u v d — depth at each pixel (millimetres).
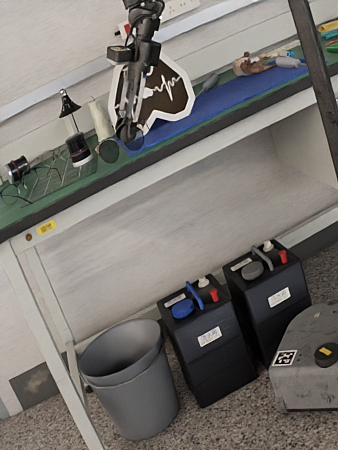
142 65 1396
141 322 1915
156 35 1947
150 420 1764
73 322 2188
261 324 1795
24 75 1949
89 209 1488
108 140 1489
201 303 1763
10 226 1407
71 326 2189
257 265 1813
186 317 1762
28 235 1456
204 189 2206
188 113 1621
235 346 1790
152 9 1400
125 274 2199
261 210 2285
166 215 2191
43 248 2098
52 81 1893
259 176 2252
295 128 1862
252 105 1498
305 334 1644
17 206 1537
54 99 1994
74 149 1626
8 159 1916
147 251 2202
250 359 1817
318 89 1289
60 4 1926
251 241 2303
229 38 2019
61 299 2157
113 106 1592
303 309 1825
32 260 1985
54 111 2003
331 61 1560
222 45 2018
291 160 2006
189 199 2200
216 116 1502
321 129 1674
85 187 1435
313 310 1731
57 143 1948
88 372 1842
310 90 1571
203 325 1746
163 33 1951
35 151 1934
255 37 2042
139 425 1765
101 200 1491
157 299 2254
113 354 1943
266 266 1837
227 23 2090
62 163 1775
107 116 1972
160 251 2215
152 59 1419
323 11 2084
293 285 1796
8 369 2161
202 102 1709
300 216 2335
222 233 2264
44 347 1527
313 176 1870
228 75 1969
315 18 2082
